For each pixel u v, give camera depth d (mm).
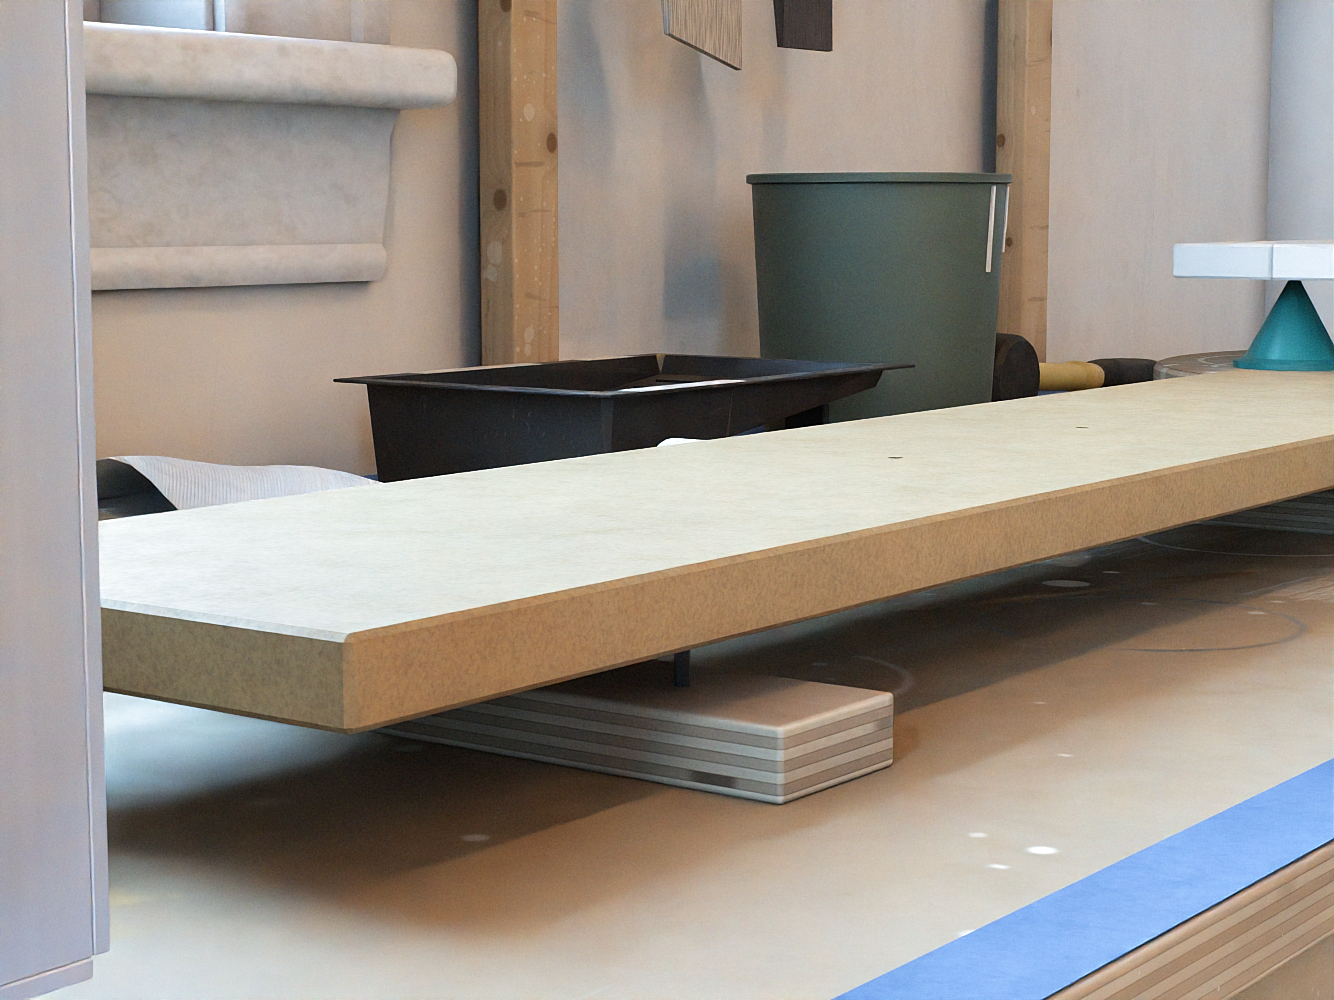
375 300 1246
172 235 1120
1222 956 454
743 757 534
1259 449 774
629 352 1421
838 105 1583
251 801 534
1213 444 790
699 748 541
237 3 1139
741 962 420
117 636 475
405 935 435
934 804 531
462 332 1302
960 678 674
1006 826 512
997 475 698
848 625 760
